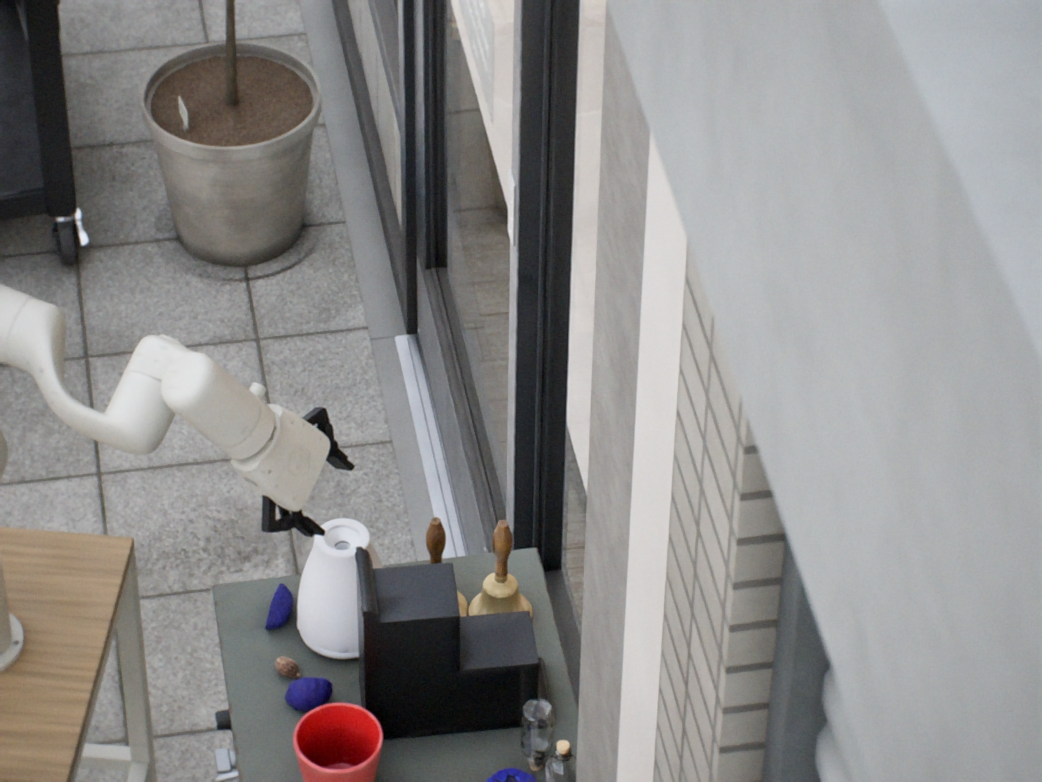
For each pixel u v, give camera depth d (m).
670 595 2.819
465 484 4.950
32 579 4.193
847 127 1.374
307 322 5.469
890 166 1.310
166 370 3.571
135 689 4.420
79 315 5.475
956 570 1.274
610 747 3.261
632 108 2.754
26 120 5.576
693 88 1.697
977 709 1.264
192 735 4.741
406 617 3.644
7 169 5.469
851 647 1.469
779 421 1.572
